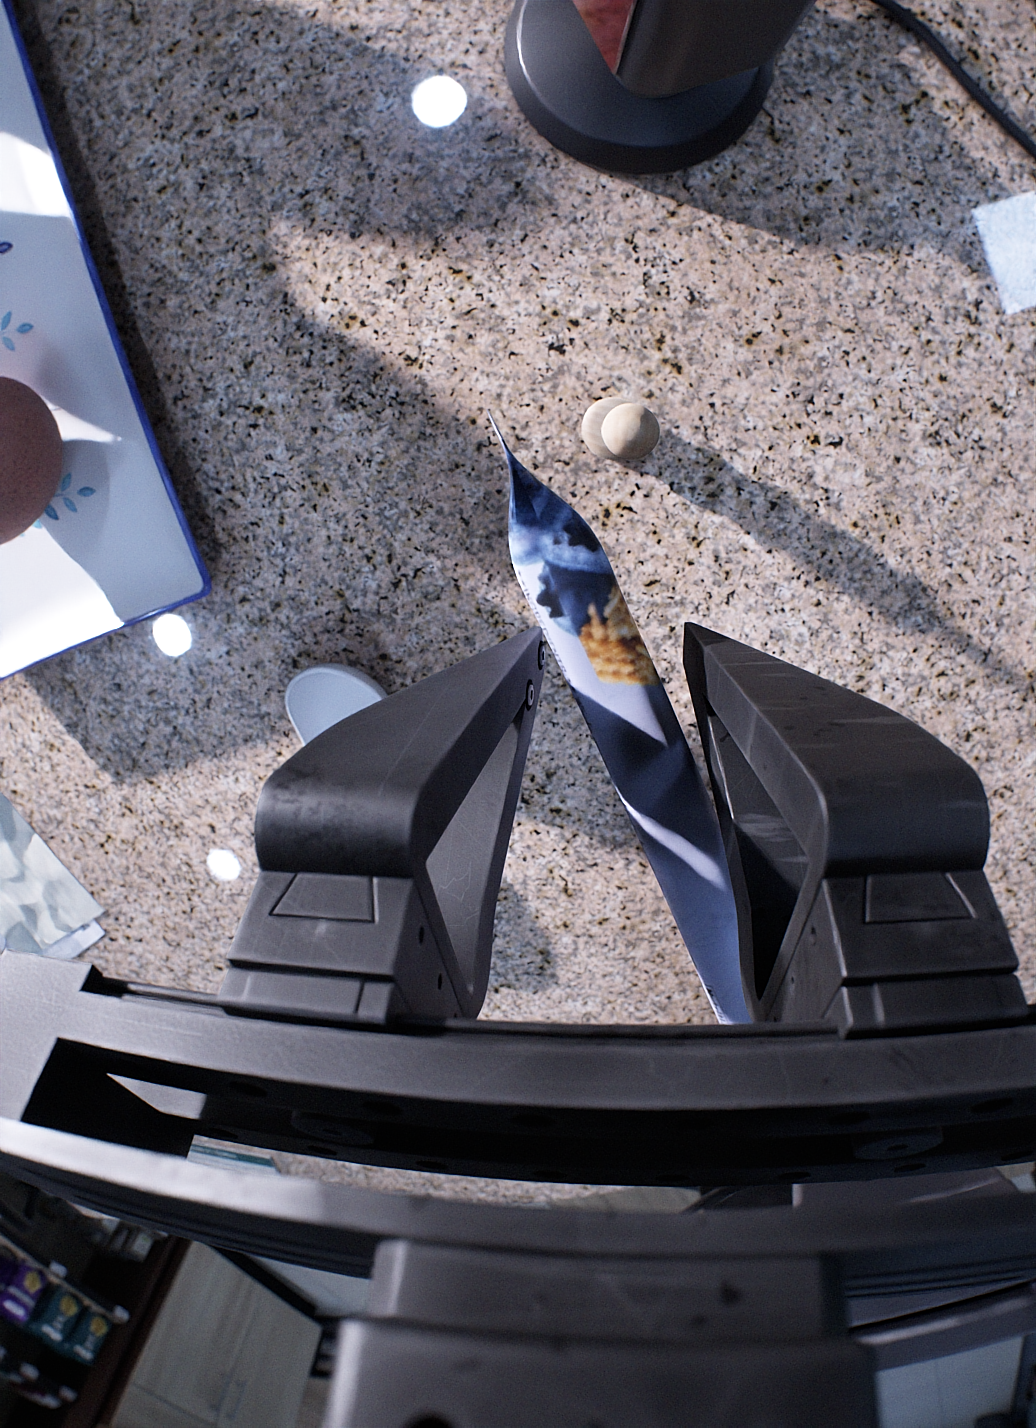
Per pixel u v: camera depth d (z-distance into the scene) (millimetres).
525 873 320
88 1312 1794
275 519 264
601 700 123
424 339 231
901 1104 54
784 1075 57
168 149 206
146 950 376
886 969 61
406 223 214
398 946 70
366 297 227
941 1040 56
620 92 174
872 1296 65
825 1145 71
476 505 255
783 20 114
